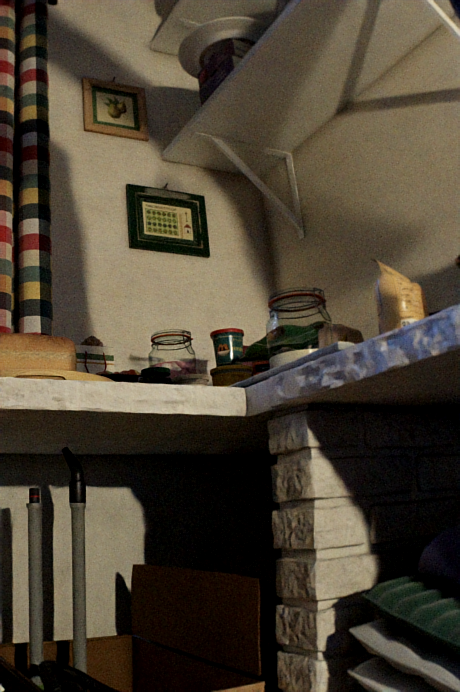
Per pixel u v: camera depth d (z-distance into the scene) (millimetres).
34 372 1087
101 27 1909
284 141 1717
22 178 1586
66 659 1337
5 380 920
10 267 1492
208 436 1266
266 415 1009
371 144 1444
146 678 1306
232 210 1877
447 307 1220
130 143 1829
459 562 701
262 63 1389
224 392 1009
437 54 1208
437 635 630
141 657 1338
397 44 1269
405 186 1337
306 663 836
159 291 1743
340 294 1567
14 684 1066
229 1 1699
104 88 1842
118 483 1591
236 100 1541
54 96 1797
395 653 687
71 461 1291
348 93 1474
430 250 1267
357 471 898
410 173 1320
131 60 1908
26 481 1530
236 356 1450
